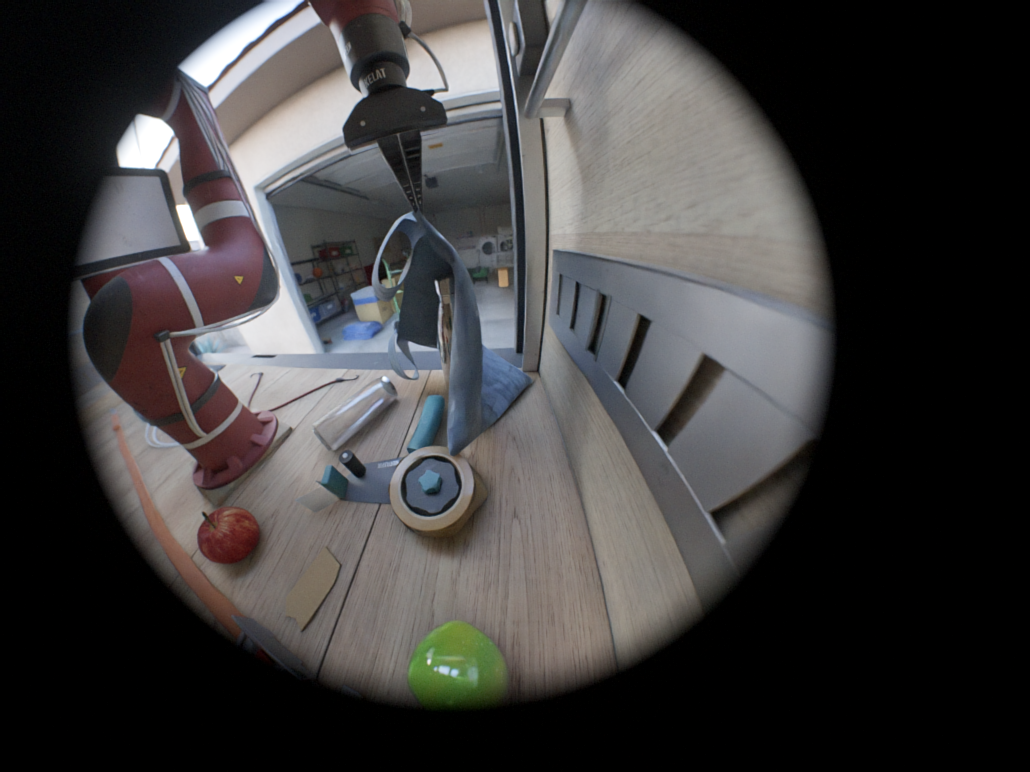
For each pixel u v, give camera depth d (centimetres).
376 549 16.5
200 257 18.2
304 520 18.9
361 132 16.5
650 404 9.2
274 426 32.7
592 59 8.0
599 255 14.9
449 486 19.5
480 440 29.6
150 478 18.4
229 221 22.0
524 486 21.8
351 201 410.5
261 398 45.0
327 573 13.3
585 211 16.9
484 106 104.4
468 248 813.4
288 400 43.6
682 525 5.2
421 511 17.4
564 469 22.6
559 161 19.8
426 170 289.8
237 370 63.1
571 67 10.7
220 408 23.6
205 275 18.2
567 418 25.7
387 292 22.6
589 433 18.9
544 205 27.2
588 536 14.8
